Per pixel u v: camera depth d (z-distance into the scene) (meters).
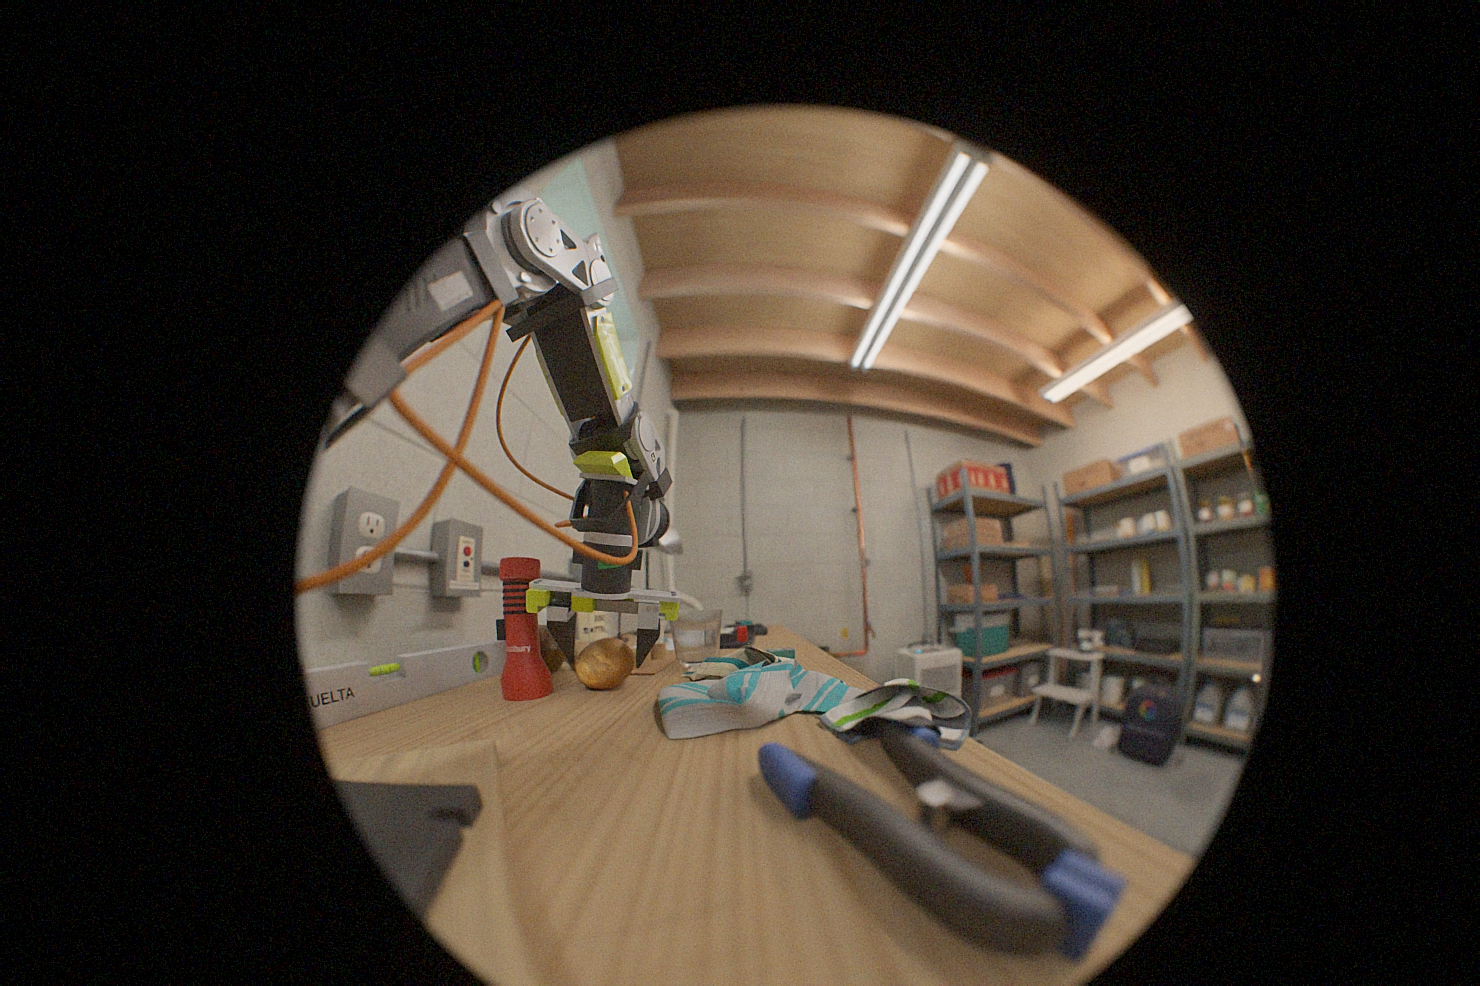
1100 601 1.443
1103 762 0.985
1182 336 0.572
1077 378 1.115
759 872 0.082
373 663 0.167
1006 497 1.741
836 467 2.053
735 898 0.070
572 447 0.234
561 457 0.617
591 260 0.122
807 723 0.223
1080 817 0.073
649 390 1.261
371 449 0.147
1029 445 2.273
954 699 0.199
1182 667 0.849
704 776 0.149
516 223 0.056
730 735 0.205
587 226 0.442
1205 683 0.830
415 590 0.242
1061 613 2.131
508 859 0.058
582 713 0.232
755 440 1.977
